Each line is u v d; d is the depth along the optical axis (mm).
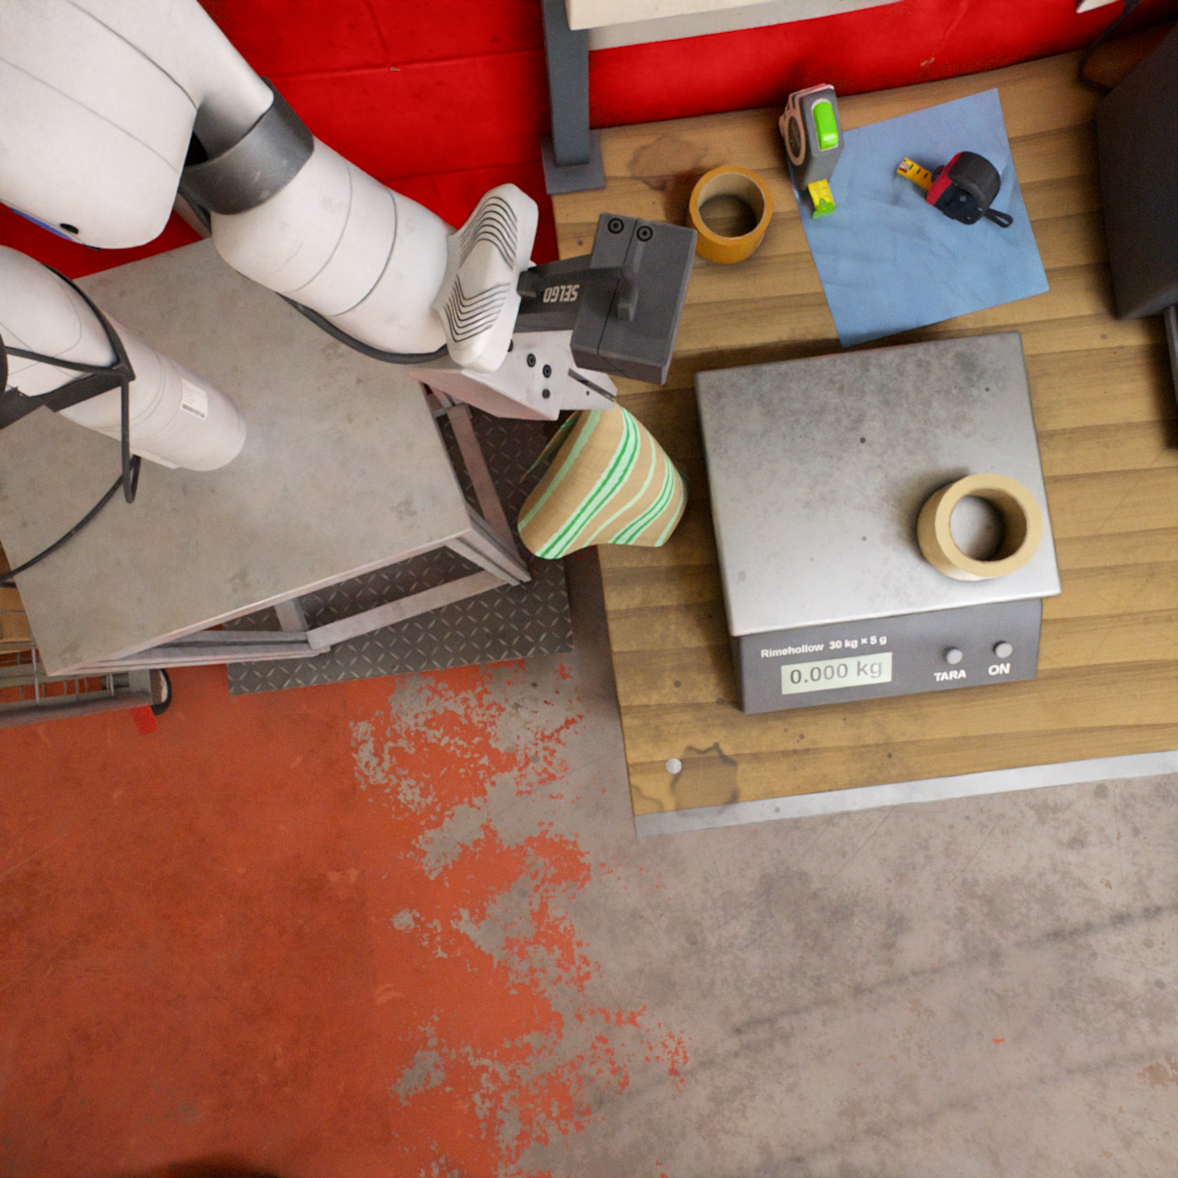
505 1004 1792
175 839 1813
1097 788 1819
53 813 1816
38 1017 1792
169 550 905
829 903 1804
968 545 888
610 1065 1784
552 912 1803
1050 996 1793
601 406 587
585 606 1842
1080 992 1794
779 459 894
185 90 327
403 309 419
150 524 907
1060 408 996
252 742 1825
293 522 907
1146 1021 1791
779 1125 1777
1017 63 1024
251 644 1357
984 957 1797
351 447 912
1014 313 1003
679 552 986
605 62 908
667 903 1804
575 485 748
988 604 907
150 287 923
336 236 379
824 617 883
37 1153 1779
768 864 1809
